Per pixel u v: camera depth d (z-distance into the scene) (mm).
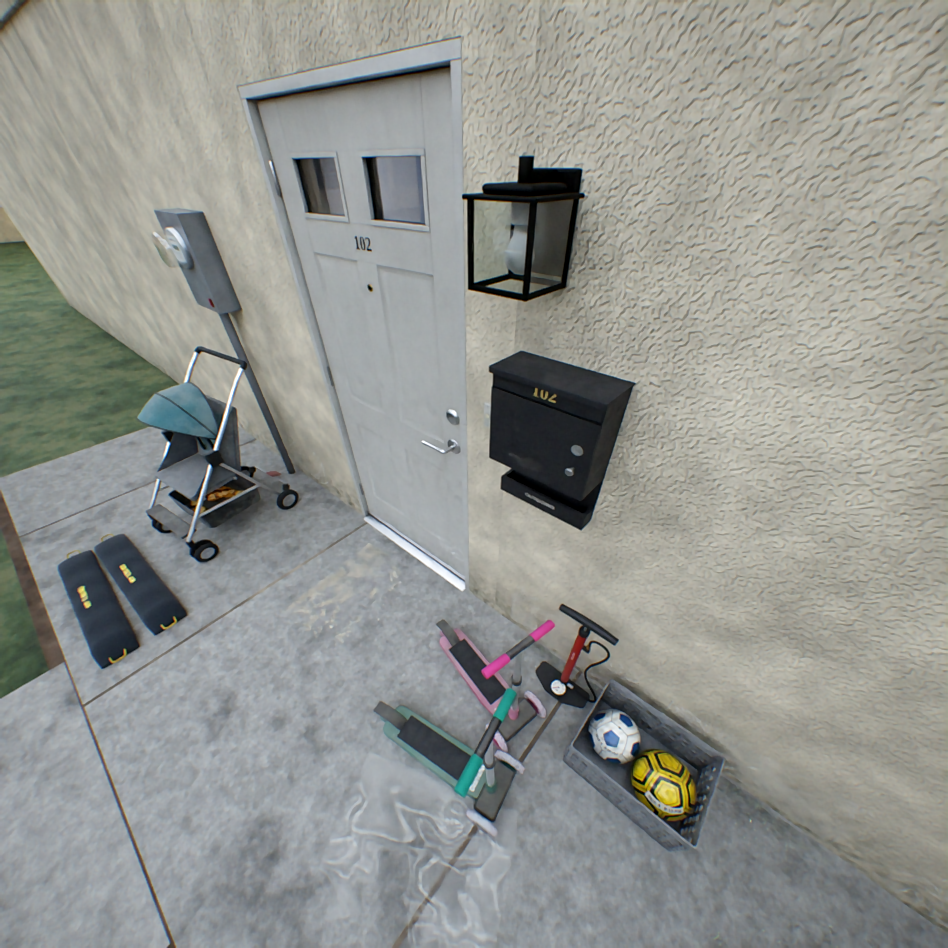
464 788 889
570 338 905
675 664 1285
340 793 1401
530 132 733
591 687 1682
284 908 1184
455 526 1832
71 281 4980
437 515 1895
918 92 453
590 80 637
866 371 609
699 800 1295
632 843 1295
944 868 1020
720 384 752
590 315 845
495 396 984
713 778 1289
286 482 2565
